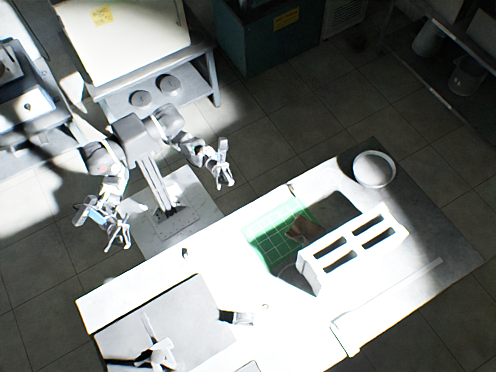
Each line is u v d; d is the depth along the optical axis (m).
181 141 1.835
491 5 2.444
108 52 2.320
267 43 3.039
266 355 1.623
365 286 1.727
